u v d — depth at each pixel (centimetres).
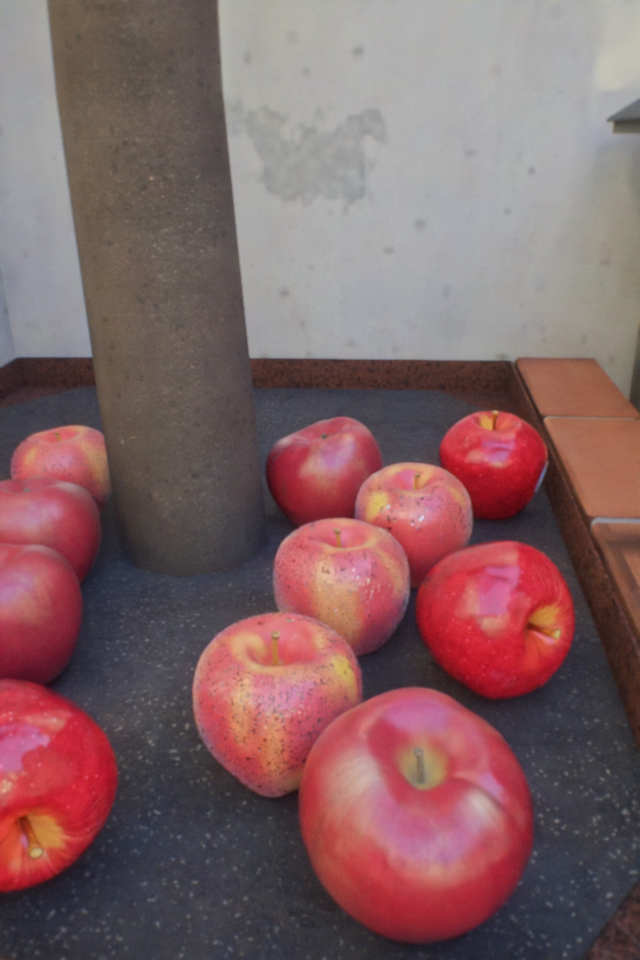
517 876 25.7
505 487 55.5
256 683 31.3
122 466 50.4
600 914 28.8
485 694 38.1
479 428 56.3
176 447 48.7
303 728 31.1
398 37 75.5
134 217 43.3
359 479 53.8
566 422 67.1
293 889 30.2
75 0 39.5
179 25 40.3
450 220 82.0
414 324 86.9
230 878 30.6
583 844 31.8
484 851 24.7
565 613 38.1
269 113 79.7
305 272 86.0
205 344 47.1
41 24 78.5
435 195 81.2
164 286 45.1
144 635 46.2
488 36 74.6
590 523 51.7
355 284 85.9
